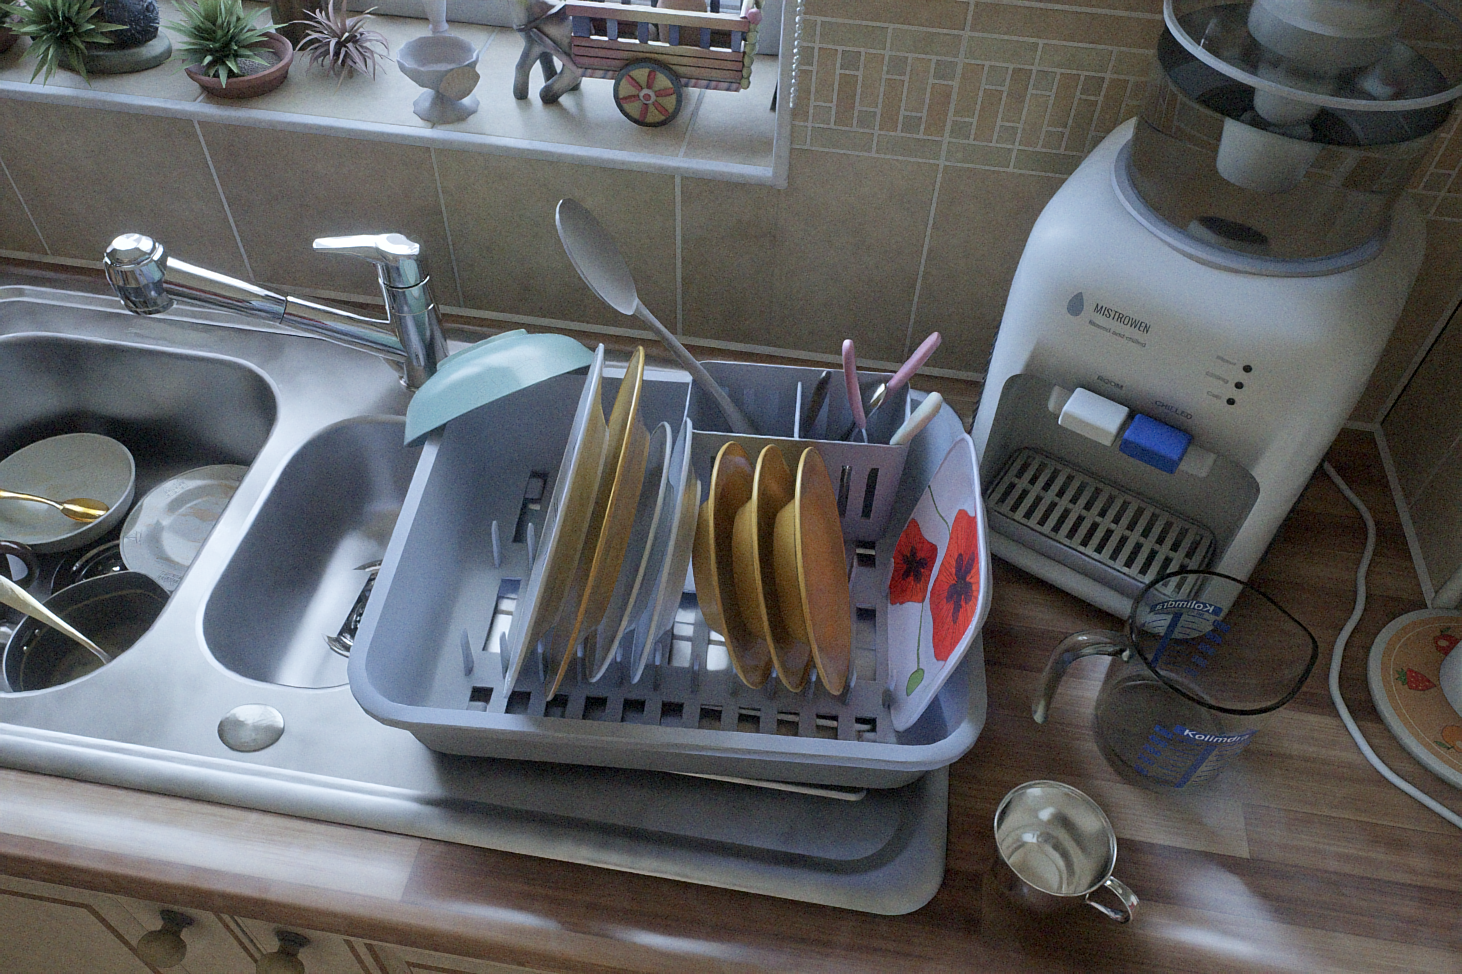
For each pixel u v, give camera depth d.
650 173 0.963
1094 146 0.880
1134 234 0.695
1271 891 0.746
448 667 0.832
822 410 0.926
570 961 0.711
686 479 0.715
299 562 1.010
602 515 0.850
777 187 0.949
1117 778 0.798
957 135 0.892
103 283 1.129
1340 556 0.938
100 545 1.111
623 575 0.845
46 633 0.990
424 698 0.812
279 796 0.767
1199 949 0.719
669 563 0.697
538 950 0.709
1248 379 0.679
